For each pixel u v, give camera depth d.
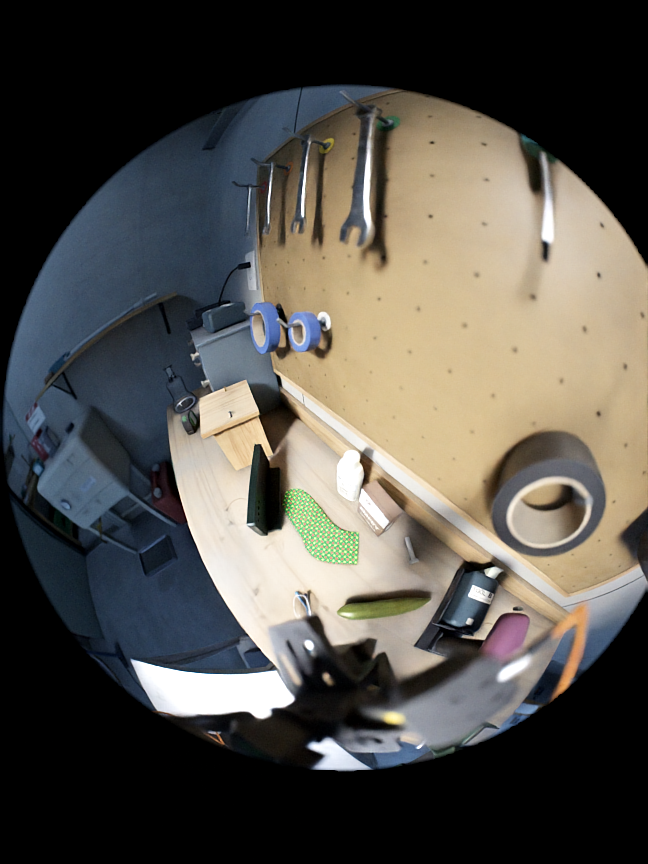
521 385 0.128
